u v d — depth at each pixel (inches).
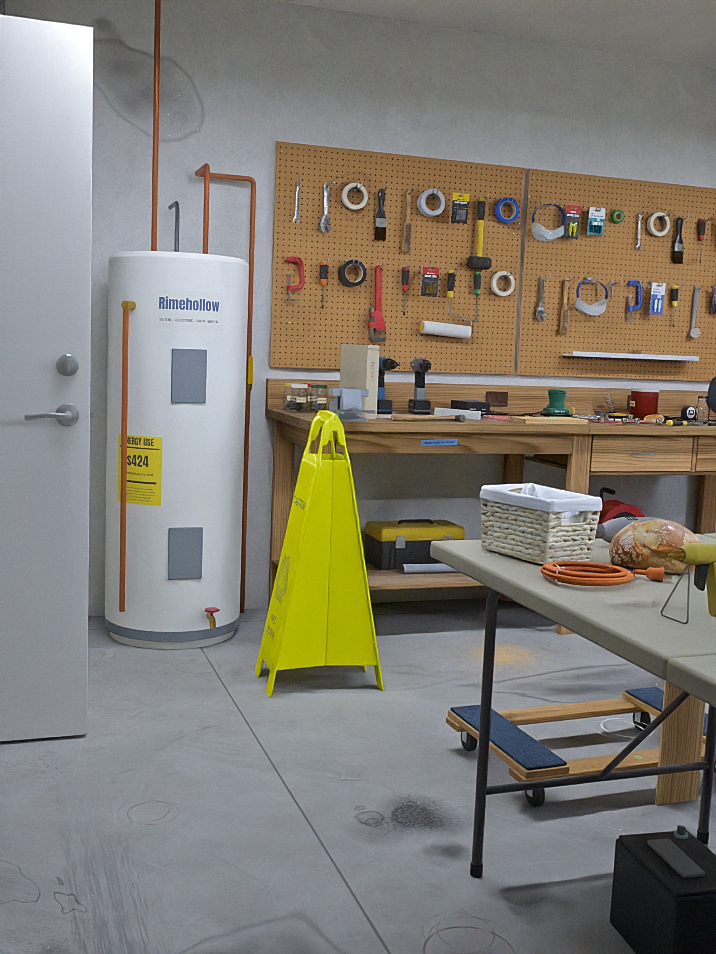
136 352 148.59
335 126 173.07
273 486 174.70
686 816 104.96
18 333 110.66
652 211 194.21
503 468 191.97
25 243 109.71
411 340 181.59
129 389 149.81
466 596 192.92
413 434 157.20
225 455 153.92
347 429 151.50
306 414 163.46
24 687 115.76
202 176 164.81
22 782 106.51
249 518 177.05
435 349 183.31
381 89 174.85
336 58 171.63
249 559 178.00
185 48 163.48
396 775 112.07
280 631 135.08
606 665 154.91
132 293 147.94
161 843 94.88
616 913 83.39
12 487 112.52
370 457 182.93
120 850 93.29
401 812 103.16
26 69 107.53
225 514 155.28
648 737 126.31
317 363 176.46
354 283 174.29
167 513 150.59
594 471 169.45
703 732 114.37
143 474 150.24
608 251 192.23
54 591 115.47
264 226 171.33
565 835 99.73
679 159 195.75
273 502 174.81
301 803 104.31
